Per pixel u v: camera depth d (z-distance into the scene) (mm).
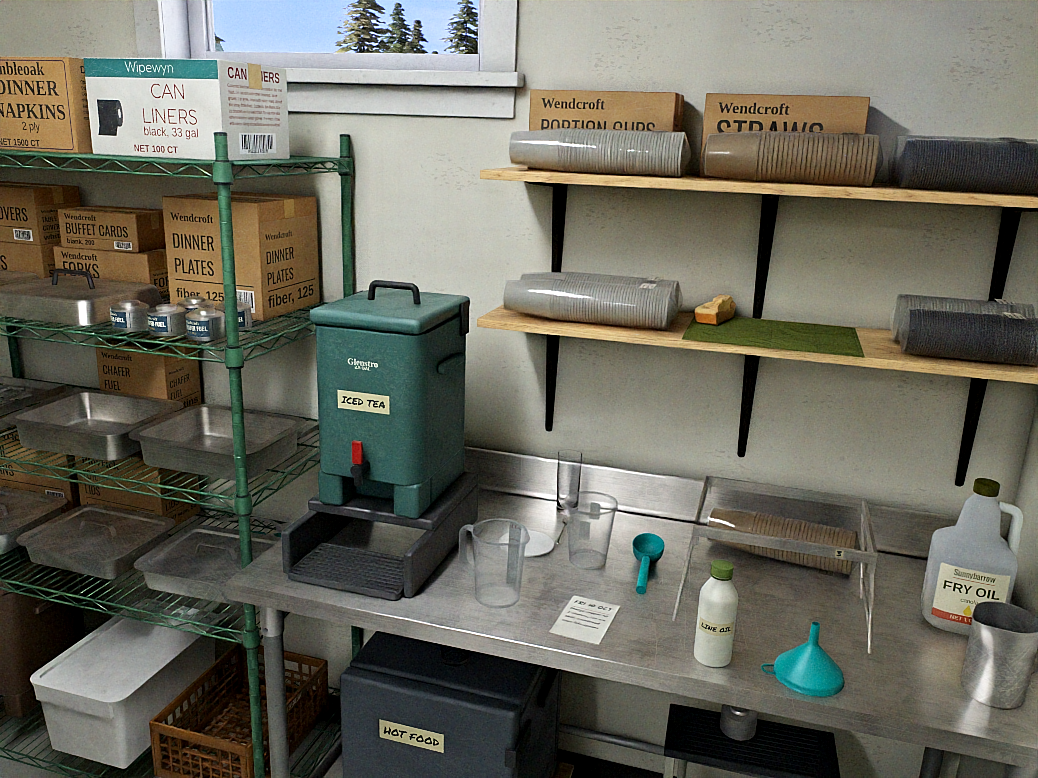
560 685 2273
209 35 2359
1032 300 1836
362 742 1966
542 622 1680
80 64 1875
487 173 1805
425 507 1844
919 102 1801
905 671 1566
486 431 2300
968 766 2067
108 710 2222
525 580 1835
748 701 1505
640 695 2373
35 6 2364
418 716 1899
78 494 2561
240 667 2613
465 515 2013
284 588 1770
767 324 1942
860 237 1903
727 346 1753
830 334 1864
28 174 2519
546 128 1895
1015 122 1760
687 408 2121
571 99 1862
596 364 2160
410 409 1746
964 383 1919
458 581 1822
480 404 2284
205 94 1772
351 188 2230
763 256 1955
